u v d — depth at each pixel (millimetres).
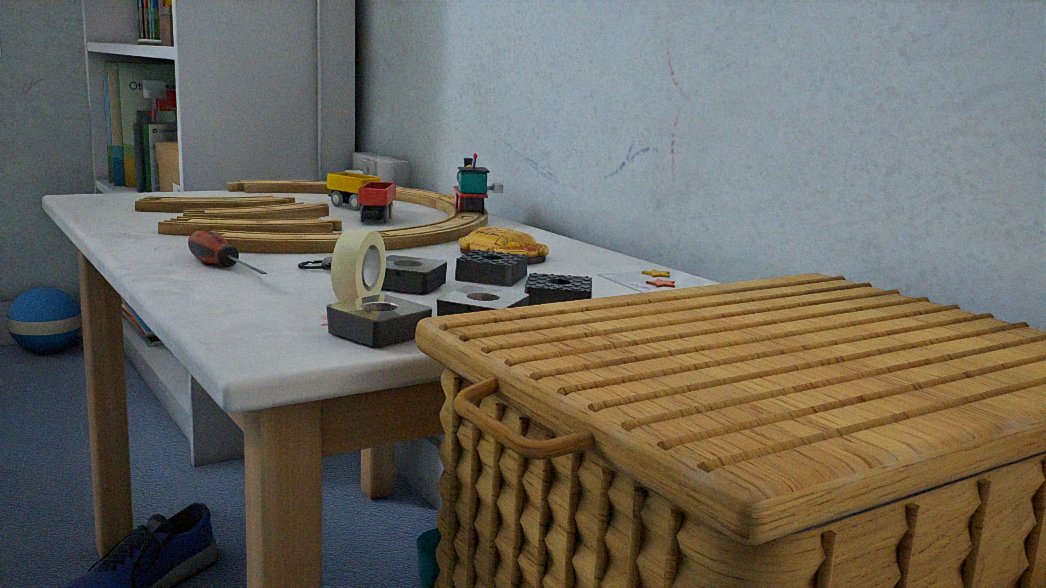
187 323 629
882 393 448
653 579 393
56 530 1270
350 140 1496
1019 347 545
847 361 501
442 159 1298
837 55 740
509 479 486
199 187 1384
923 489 392
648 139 936
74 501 1352
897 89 699
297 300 702
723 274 866
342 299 685
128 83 1872
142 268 778
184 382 1625
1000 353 531
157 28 1842
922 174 688
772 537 342
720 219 863
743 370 476
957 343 547
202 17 1334
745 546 358
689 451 371
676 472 364
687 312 587
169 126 1709
